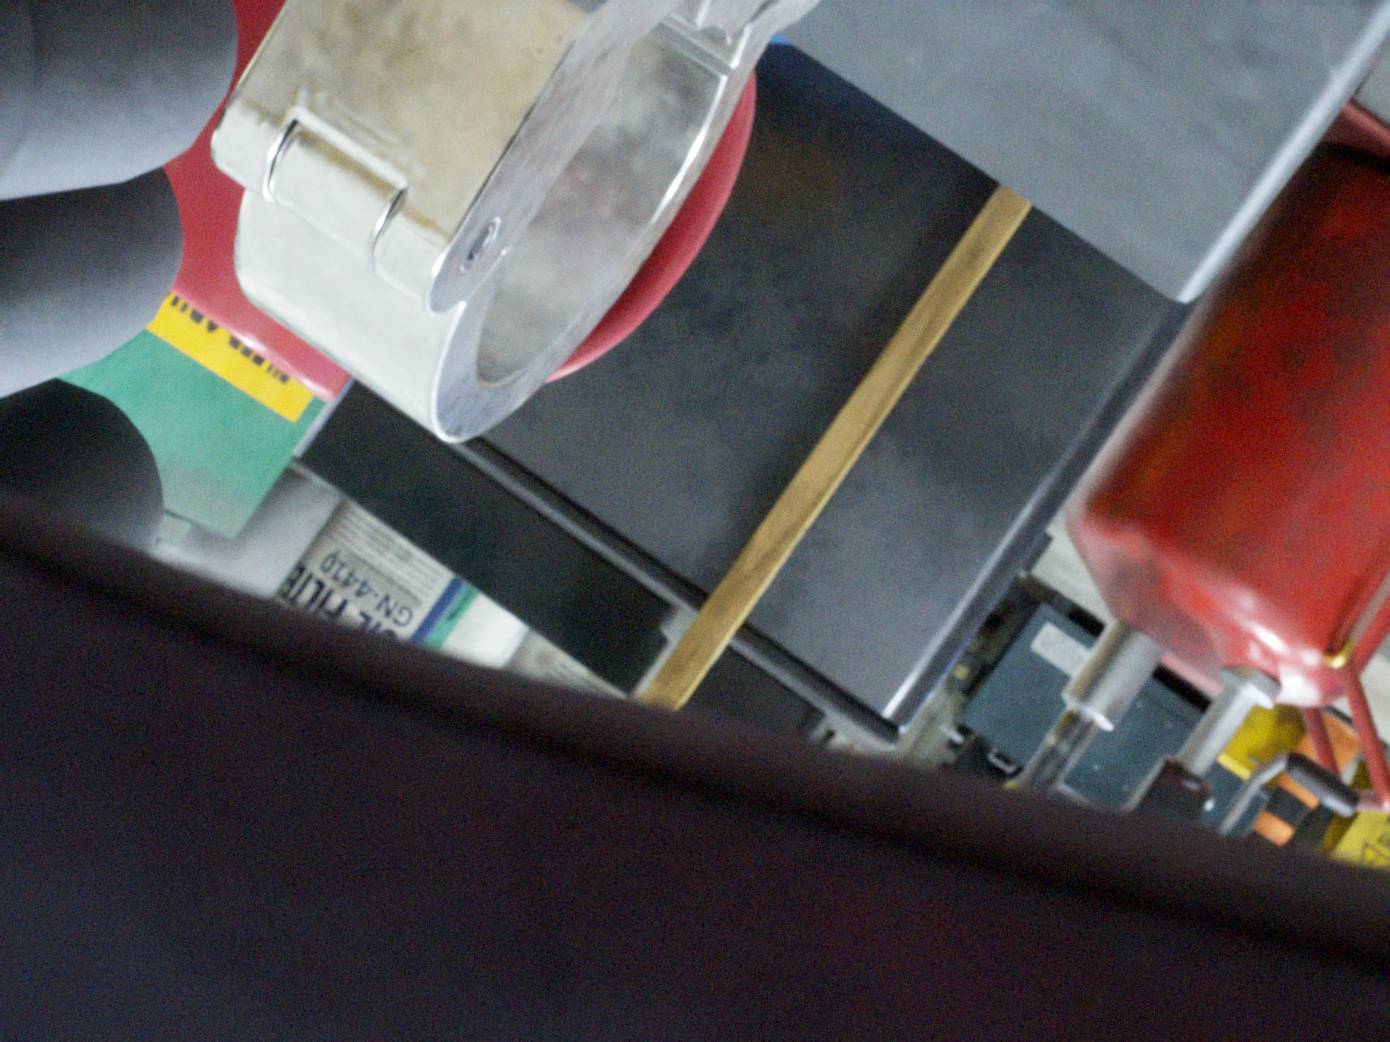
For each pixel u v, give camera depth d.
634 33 0.245
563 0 0.230
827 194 1.501
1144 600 2.516
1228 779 8.757
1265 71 0.286
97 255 0.118
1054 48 0.331
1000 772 9.417
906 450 1.480
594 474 1.492
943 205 1.495
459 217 0.235
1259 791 7.697
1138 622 2.549
